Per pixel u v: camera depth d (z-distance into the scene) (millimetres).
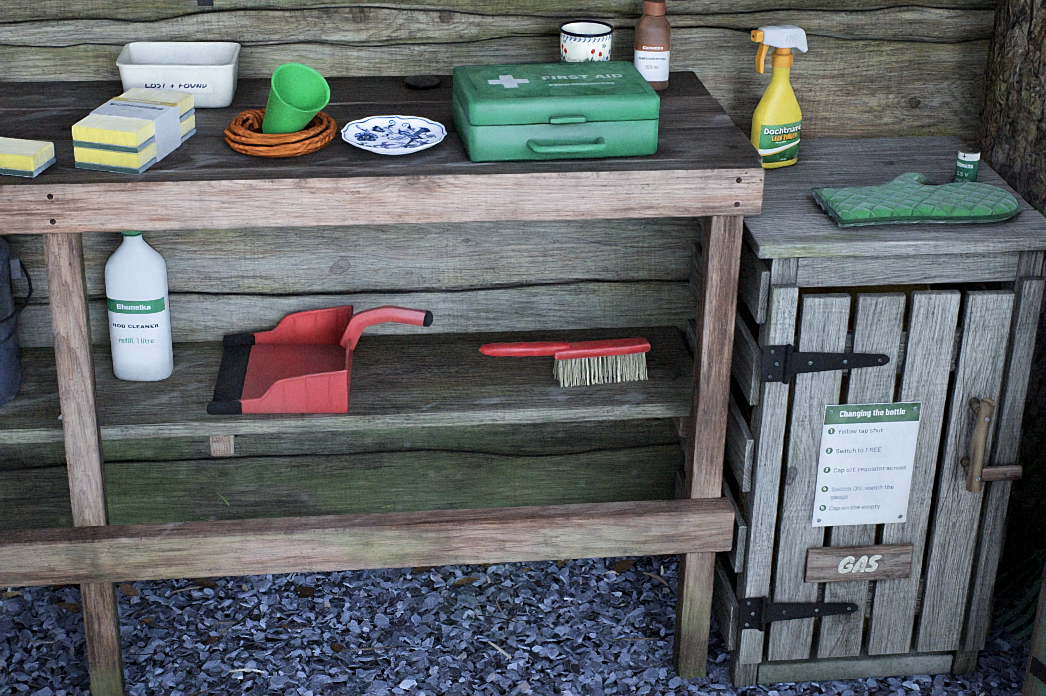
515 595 3039
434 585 3050
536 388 2788
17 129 2485
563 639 2912
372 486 3093
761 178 2406
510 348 2759
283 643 2885
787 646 2759
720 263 2505
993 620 3034
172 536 2542
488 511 2624
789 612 2724
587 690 2801
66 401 2473
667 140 2500
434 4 2729
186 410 2695
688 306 3018
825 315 2505
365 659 2852
